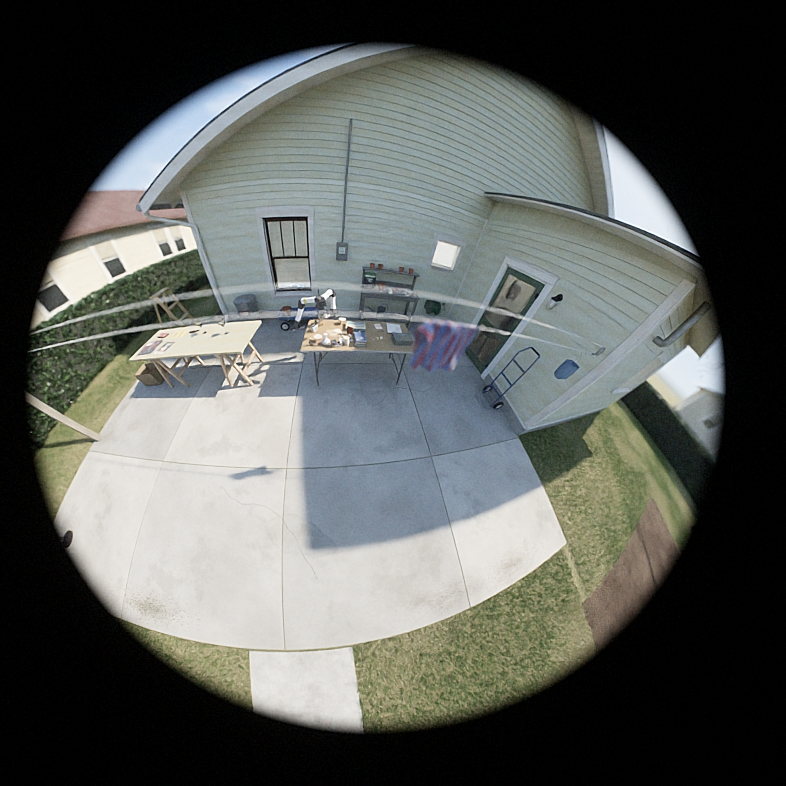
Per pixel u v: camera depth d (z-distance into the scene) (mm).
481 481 1869
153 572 685
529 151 1343
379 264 3051
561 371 1312
